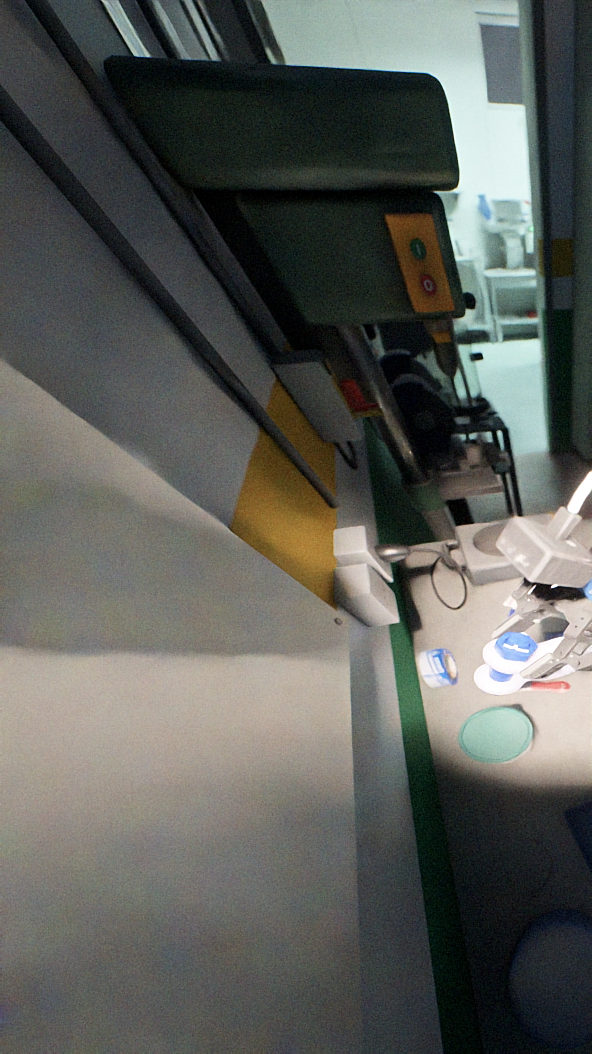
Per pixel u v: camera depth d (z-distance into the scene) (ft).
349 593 1.407
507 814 1.653
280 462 1.410
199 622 0.674
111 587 0.542
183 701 0.584
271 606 0.906
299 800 0.750
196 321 1.194
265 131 1.322
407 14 9.872
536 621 2.371
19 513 0.464
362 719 1.270
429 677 1.835
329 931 0.697
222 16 3.765
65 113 0.945
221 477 1.007
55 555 0.486
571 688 2.066
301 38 9.814
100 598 0.521
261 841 0.627
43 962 0.347
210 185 1.406
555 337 7.203
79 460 0.568
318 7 9.508
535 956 1.209
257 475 1.202
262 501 1.170
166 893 0.464
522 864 1.533
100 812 0.430
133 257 0.911
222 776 0.601
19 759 0.382
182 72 1.194
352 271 1.756
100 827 0.425
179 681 0.591
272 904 0.602
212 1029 0.457
